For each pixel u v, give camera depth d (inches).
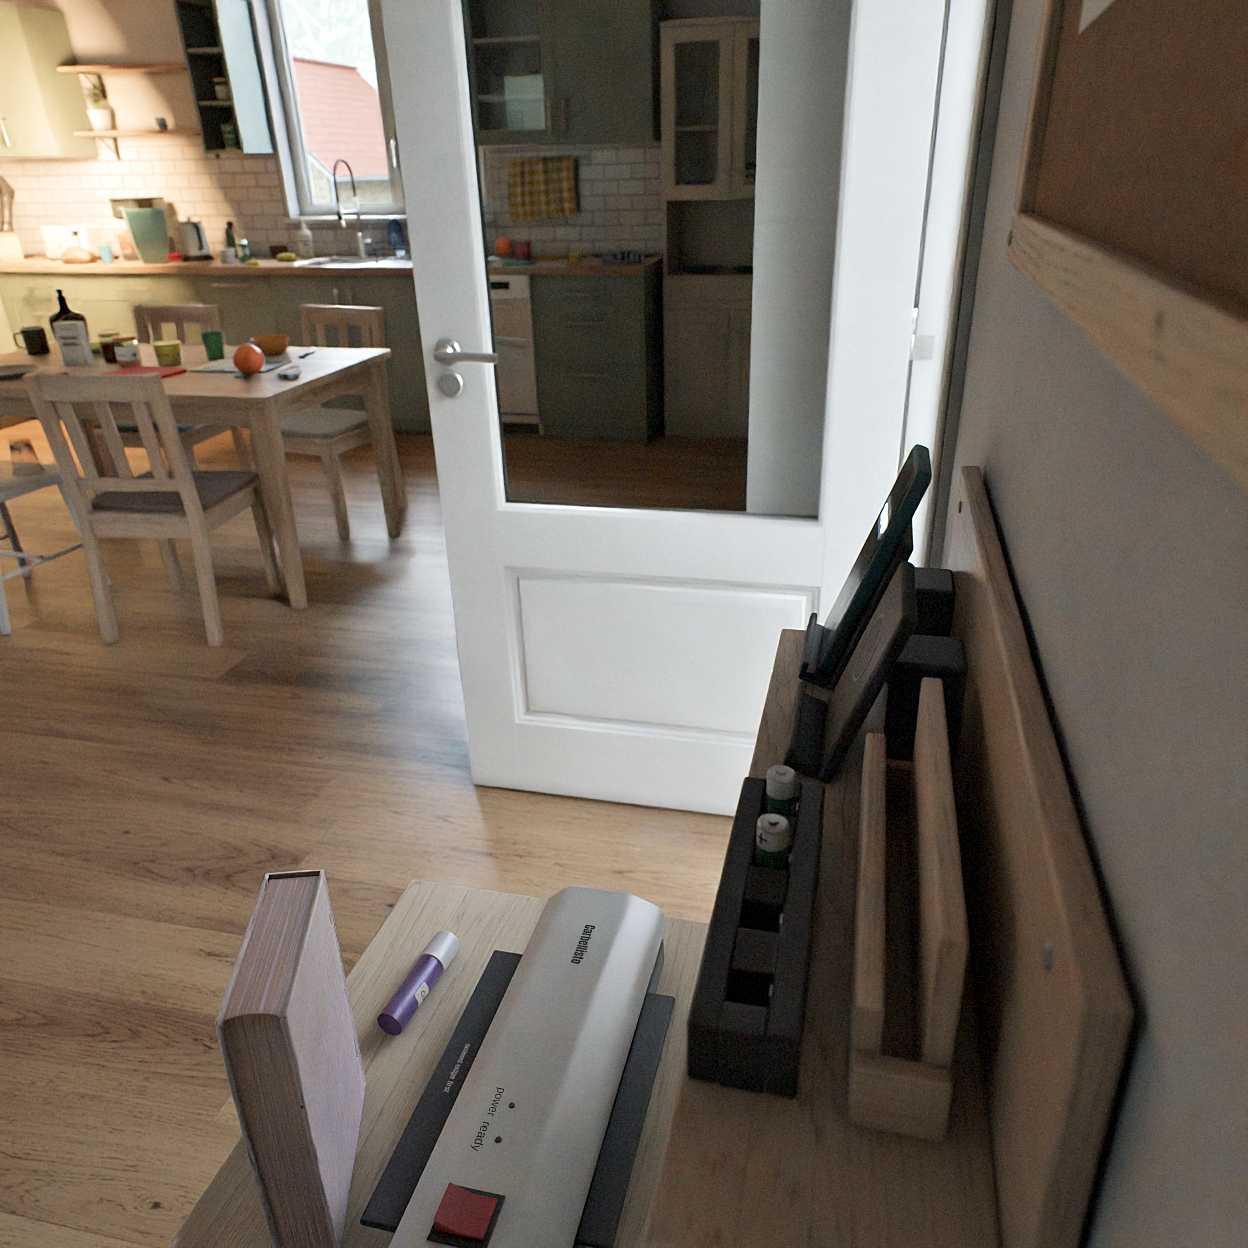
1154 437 10.58
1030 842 12.44
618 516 78.45
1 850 87.83
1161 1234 8.66
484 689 88.84
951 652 21.10
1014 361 21.65
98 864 85.55
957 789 20.62
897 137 62.69
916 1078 13.32
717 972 15.08
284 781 96.15
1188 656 8.96
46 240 229.51
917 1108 13.52
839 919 17.72
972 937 16.88
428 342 76.02
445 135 69.24
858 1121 13.90
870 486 72.50
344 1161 26.33
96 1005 71.15
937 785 15.68
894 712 21.22
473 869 83.24
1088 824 12.04
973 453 28.41
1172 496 9.80
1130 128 10.54
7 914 80.23
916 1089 13.38
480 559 83.15
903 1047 15.18
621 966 29.85
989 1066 14.30
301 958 23.32
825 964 16.75
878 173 63.78
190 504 117.34
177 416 125.26
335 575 144.73
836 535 74.72
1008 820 14.16
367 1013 32.21
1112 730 11.28
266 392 121.37
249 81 212.08
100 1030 69.08
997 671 16.30
